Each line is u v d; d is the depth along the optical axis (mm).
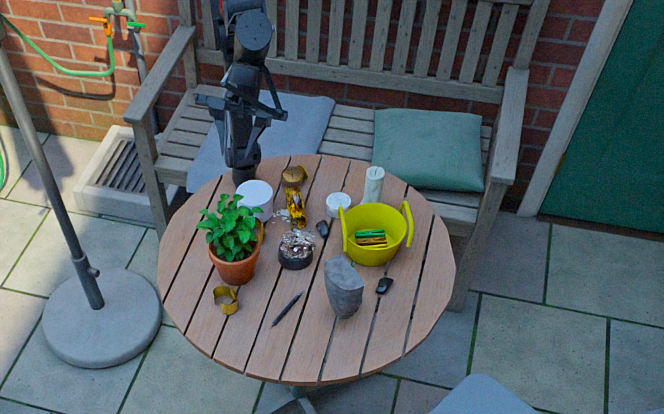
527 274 2363
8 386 2226
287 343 1378
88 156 2831
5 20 2278
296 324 1403
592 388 2103
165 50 2127
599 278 2336
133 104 1986
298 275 1474
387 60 2172
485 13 1901
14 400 2198
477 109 2221
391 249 1422
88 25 2406
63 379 2229
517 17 1940
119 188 2684
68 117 2819
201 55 2271
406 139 1989
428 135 1989
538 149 2277
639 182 2266
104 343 2221
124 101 2653
